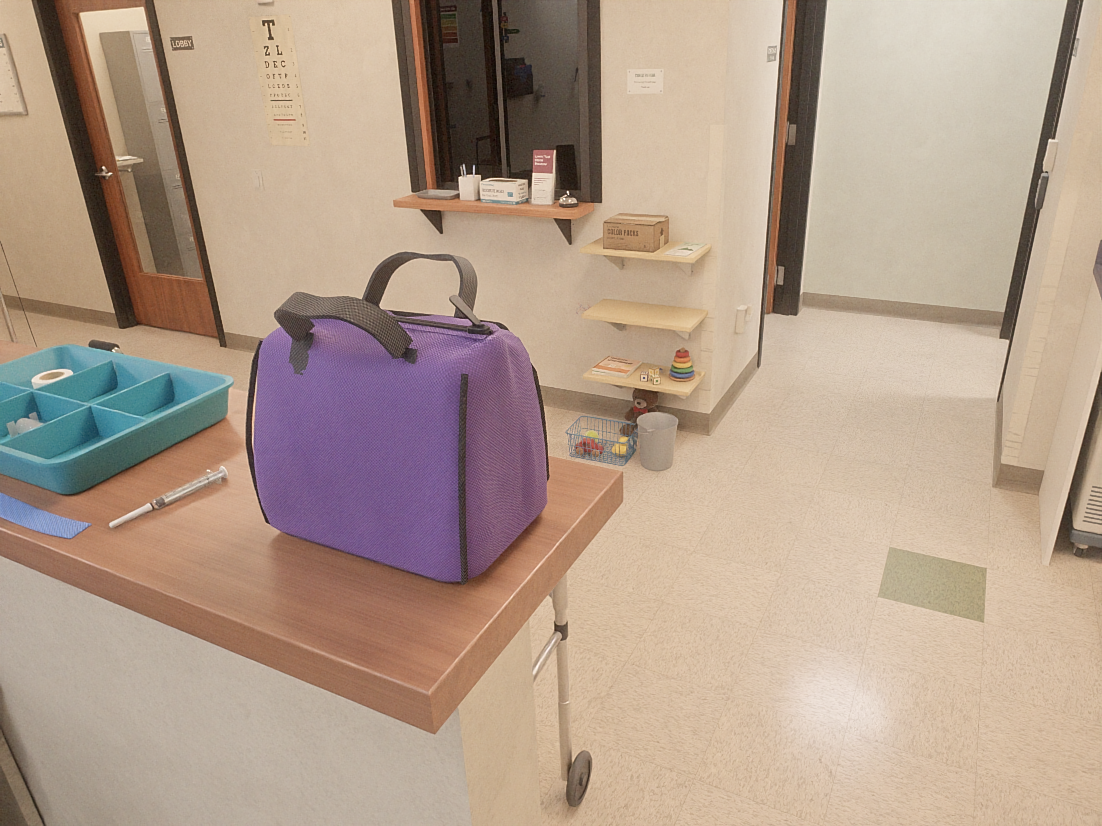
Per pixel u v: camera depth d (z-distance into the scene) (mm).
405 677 546
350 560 673
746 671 2288
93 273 5288
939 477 3218
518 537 695
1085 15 2917
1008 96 4279
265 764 850
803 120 4599
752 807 1886
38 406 942
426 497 610
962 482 3177
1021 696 2160
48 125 4917
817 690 2212
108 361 1015
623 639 2430
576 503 742
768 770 1979
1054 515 2615
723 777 1965
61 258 5388
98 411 886
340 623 600
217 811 954
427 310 4110
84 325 5465
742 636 2421
